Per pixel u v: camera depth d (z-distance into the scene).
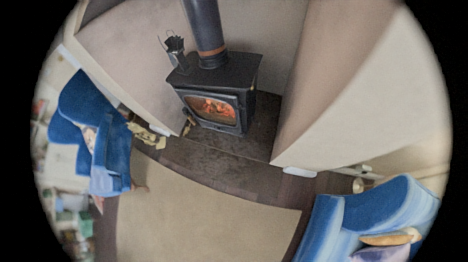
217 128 0.900
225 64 0.515
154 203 0.862
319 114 0.251
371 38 0.057
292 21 0.471
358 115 0.173
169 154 1.025
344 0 0.072
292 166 0.815
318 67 0.277
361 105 0.148
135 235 0.680
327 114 0.220
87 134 0.476
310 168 0.728
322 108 0.238
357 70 0.106
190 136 1.081
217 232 0.772
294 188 0.887
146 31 0.365
